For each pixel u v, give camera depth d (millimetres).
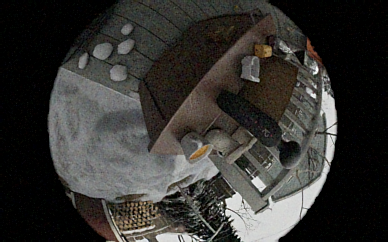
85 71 196
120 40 242
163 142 179
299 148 63
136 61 394
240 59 147
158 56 448
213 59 135
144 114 254
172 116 156
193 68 184
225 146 237
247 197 345
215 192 3800
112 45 231
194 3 219
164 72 280
